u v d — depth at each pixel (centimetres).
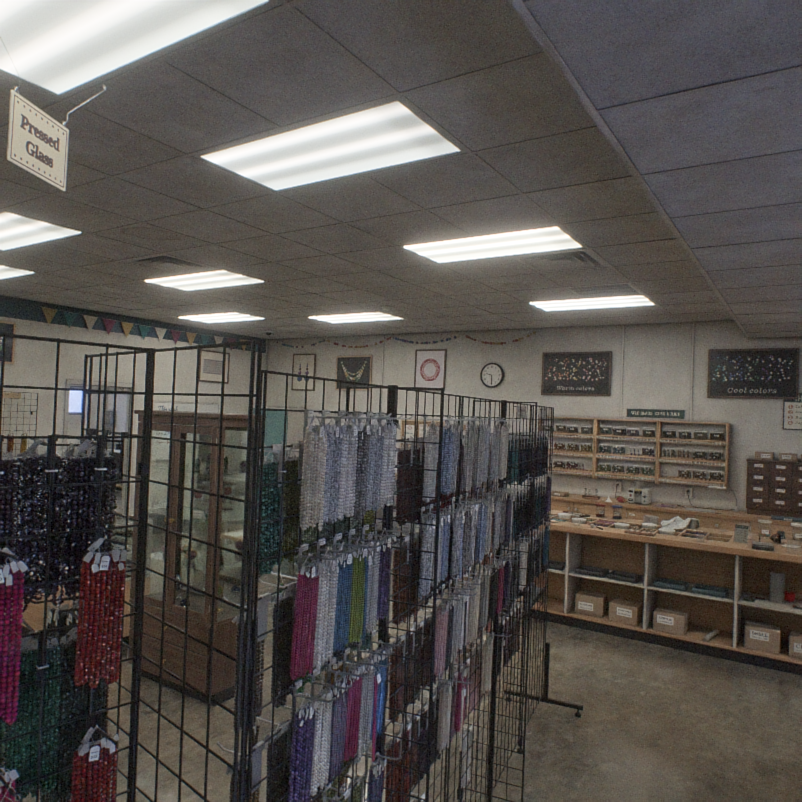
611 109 202.2
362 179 330.7
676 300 620.0
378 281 587.0
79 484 102.2
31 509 100.8
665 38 164.0
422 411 940.8
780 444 692.3
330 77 230.2
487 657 268.4
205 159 311.8
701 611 542.2
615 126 214.6
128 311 842.6
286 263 528.9
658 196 279.2
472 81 229.1
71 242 484.7
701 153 233.0
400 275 558.5
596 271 513.6
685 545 510.5
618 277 532.1
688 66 176.5
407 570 202.8
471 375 899.5
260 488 126.1
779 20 154.5
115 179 344.1
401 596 198.5
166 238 462.9
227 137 285.7
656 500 759.3
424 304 700.9
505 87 232.2
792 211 290.9
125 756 330.1
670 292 584.7
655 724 388.2
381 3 186.8
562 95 236.4
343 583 151.7
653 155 236.7
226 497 94.1
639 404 774.4
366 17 193.9
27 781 97.1
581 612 566.0
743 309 539.8
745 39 162.8
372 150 294.9
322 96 244.5
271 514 133.4
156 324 926.6
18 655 93.0
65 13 198.1
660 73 180.7
